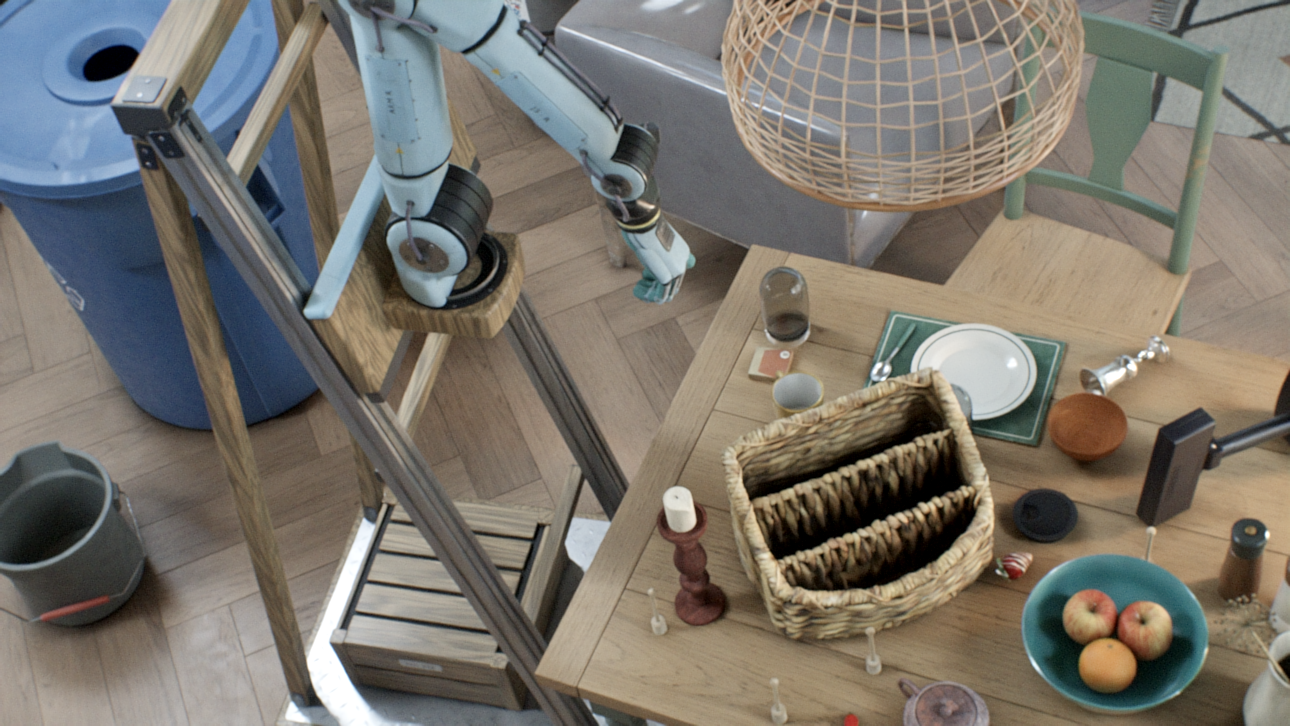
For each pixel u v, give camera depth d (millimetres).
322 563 3827
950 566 2620
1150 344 2898
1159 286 3392
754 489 2707
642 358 4053
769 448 2646
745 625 2724
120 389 4217
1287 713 2364
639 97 3659
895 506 2741
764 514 2625
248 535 2935
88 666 3747
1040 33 3267
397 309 2504
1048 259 3471
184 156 2196
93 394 4219
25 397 4243
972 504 2648
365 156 4594
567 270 4252
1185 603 2566
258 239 2312
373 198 2496
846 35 3896
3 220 4638
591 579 2813
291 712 3411
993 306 3038
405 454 2643
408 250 2415
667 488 2900
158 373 3932
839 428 2671
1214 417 2837
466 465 3935
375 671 3363
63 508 3904
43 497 3858
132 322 3787
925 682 2622
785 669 2668
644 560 2821
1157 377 2900
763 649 2694
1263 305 3901
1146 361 2892
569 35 3675
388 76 2188
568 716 3161
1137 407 2870
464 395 4059
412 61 2177
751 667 2678
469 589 2884
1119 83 3263
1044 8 1959
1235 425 2822
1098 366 2930
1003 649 2638
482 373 4092
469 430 3995
